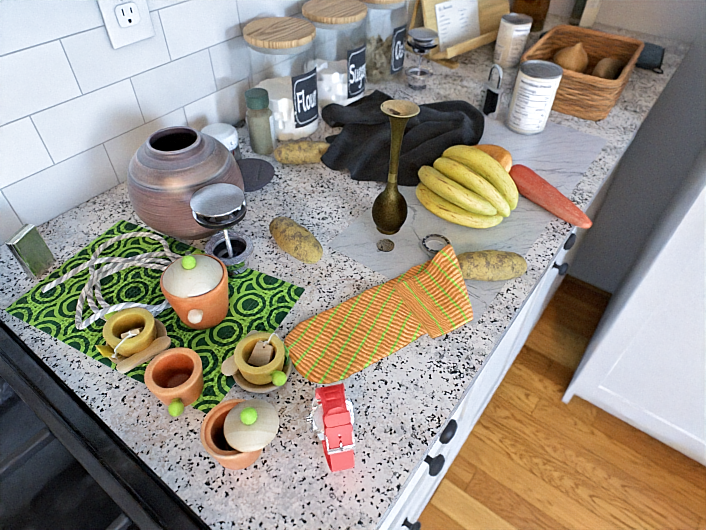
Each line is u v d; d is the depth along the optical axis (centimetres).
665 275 104.4
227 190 55.8
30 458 43.5
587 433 143.6
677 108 136.3
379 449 46.4
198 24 75.7
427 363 53.5
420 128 84.5
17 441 47.8
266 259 65.1
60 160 67.6
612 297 177.4
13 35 56.7
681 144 140.9
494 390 138.4
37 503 43.7
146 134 76.9
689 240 97.0
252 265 64.2
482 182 68.0
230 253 61.7
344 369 52.3
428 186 69.4
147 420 48.2
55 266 63.6
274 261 64.8
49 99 62.9
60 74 62.7
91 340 54.8
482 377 90.5
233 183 63.2
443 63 112.1
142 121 75.3
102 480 41.0
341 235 68.7
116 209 72.4
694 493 131.6
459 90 103.4
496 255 61.1
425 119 89.1
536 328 171.8
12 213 65.5
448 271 59.4
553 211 71.2
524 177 73.8
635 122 94.1
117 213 71.8
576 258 185.3
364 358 53.3
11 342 54.9
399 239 68.2
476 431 143.6
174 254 64.2
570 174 80.6
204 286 51.0
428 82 106.1
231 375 51.7
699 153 139.0
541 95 84.1
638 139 147.3
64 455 46.9
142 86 72.7
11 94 59.2
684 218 95.2
